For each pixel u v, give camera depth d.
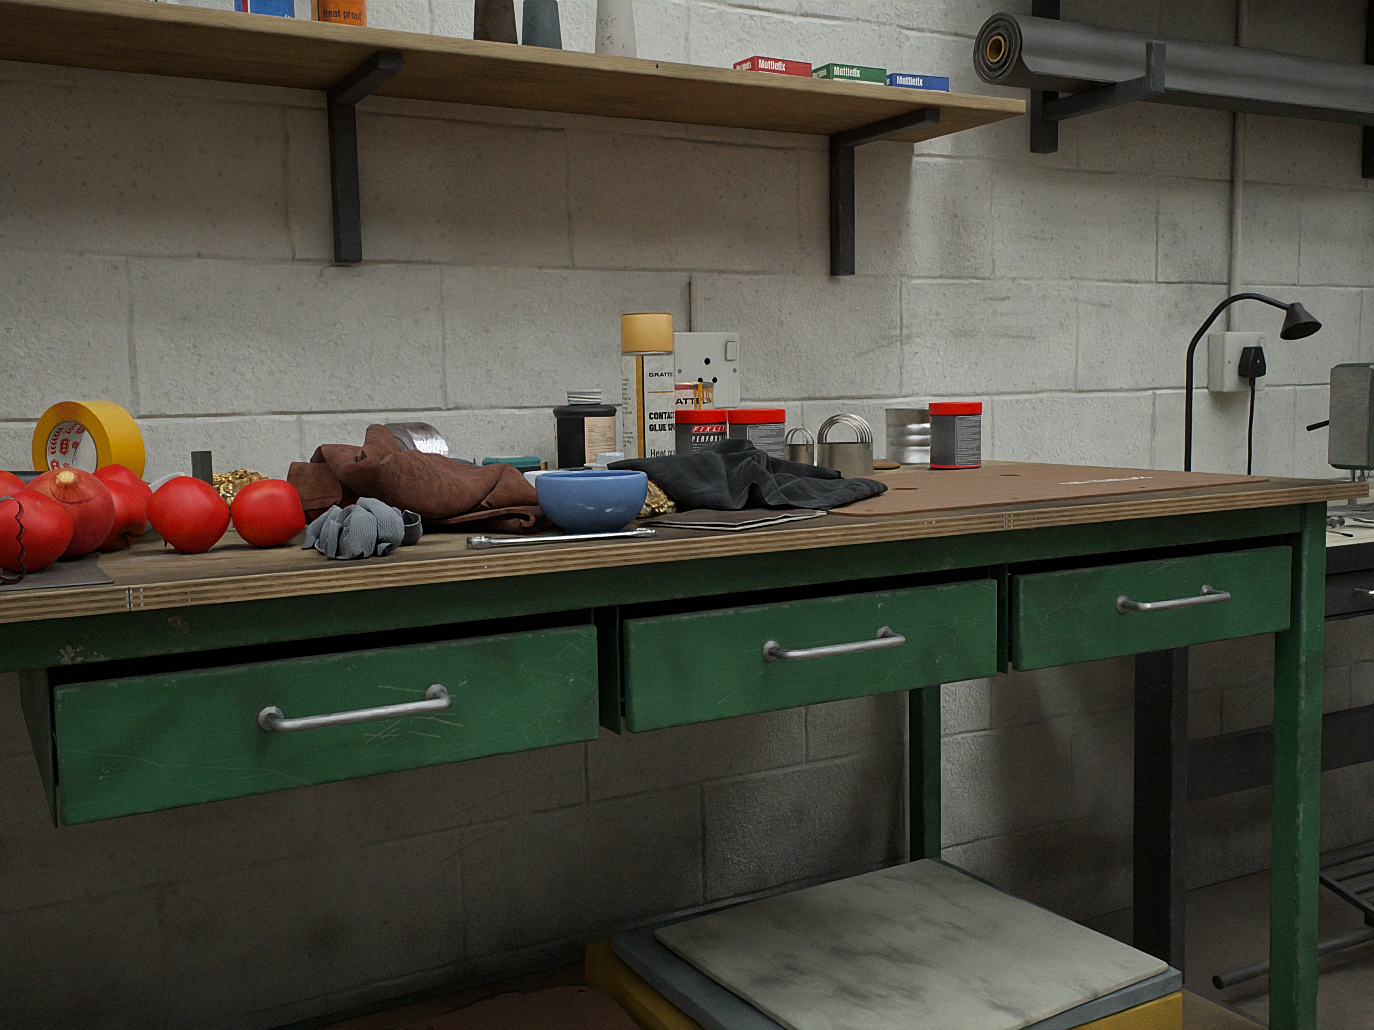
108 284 1.653
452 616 1.082
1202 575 1.507
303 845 1.822
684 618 1.187
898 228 2.226
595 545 1.106
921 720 2.229
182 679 0.985
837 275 2.159
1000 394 2.363
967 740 2.383
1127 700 2.570
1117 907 2.600
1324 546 1.597
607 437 1.855
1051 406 2.421
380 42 1.531
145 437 1.685
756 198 2.089
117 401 1.667
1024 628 1.384
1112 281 2.472
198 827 1.753
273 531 1.117
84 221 1.636
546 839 1.997
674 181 2.017
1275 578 1.567
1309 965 1.641
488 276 1.887
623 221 1.981
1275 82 2.398
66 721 0.950
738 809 2.158
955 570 1.422
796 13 2.101
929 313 2.271
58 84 1.613
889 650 1.301
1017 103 1.991
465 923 1.945
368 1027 1.762
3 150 1.590
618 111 1.916
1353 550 1.954
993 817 2.426
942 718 2.353
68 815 0.955
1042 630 1.396
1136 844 2.235
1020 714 2.439
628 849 2.066
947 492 1.513
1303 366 2.742
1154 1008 1.684
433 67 1.636
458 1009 1.718
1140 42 2.241
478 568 1.053
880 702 2.283
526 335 1.921
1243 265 2.633
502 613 1.102
